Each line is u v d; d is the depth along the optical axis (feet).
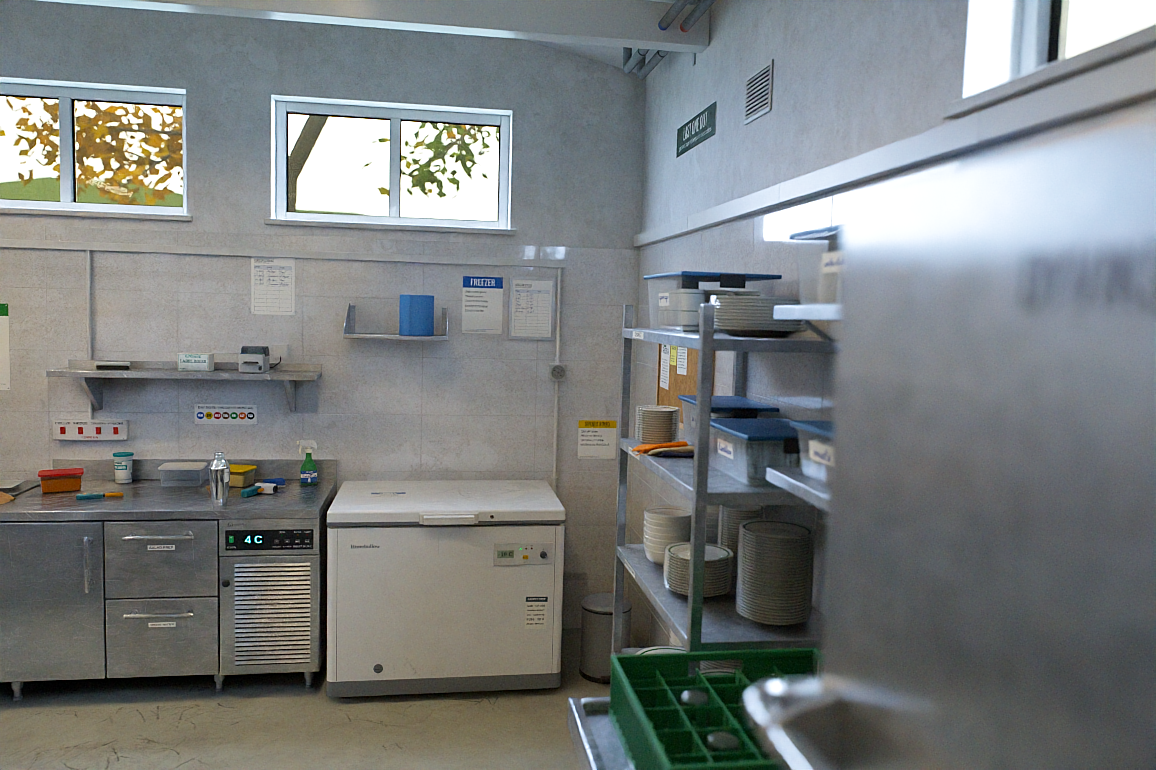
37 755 11.028
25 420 13.974
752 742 6.114
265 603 12.563
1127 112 4.525
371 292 14.664
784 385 8.879
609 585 15.786
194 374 13.512
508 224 15.237
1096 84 4.566
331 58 14.253
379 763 11.073
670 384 13.006
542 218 15.031
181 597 12.412
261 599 12.558
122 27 13.715
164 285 14.133
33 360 13.916
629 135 15.147
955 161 6.007
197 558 12.366
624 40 11.423
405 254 14.627
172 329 14.211
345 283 14.585
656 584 8.588
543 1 11.189
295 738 11.647
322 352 14.622
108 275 13.985
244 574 12.485
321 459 14.745
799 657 6.726
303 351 14.571
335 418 14.751
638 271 15.367
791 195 8.485
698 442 6.941
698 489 6.974
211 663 12.524
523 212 14.970
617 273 15.310
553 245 15.102
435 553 12.655
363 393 14.789
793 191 8.439
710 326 6.872
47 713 12.143
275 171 14.637
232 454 14.533
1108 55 4.532
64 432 13.958
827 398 7.901
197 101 13.984
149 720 12.027
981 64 5.947
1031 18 5.858
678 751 5.905
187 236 14.123
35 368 13.931
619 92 15.054
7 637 12.051
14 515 11.916
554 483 15.378
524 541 12.852
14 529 11.944
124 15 13.705
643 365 14.915
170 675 12.449
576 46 14.447
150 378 14.221
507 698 13.025
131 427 14.241
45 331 13.907
